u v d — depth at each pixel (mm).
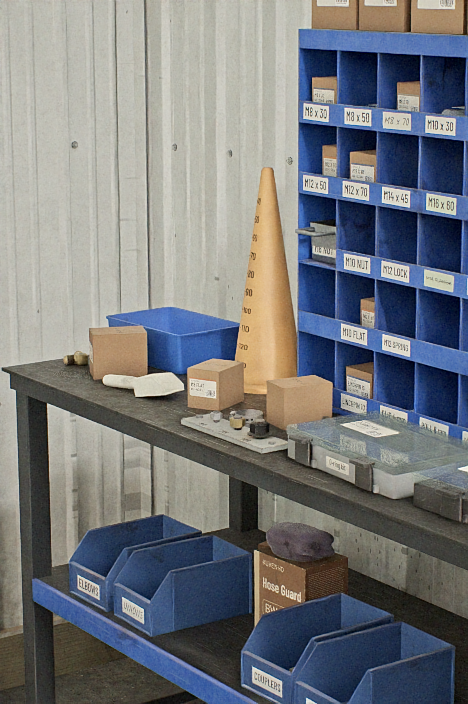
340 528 3863
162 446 3199
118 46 4263
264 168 3408
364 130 3189
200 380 3296
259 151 3949
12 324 4249
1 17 4093
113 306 4410
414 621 3469
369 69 3172
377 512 2688
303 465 2932
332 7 3151
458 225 3060
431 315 3060
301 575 3305
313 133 3265
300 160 3258
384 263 3091
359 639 3077
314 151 3273
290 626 3206
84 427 4423
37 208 4234
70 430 4381
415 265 3024
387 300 3144
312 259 3305
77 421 4408
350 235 3213
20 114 4167
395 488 2734
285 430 3153
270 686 3095
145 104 4281
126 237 4371
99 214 4340
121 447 4493
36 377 3568
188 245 4236
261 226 3415
